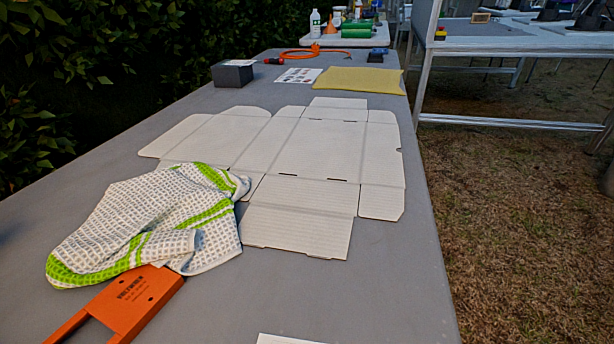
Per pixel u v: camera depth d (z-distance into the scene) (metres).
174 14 1.062
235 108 0.779
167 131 0.668
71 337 0.273
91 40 0.791
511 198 1.511
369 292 0.302
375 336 0.264
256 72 1.121
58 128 0.727
